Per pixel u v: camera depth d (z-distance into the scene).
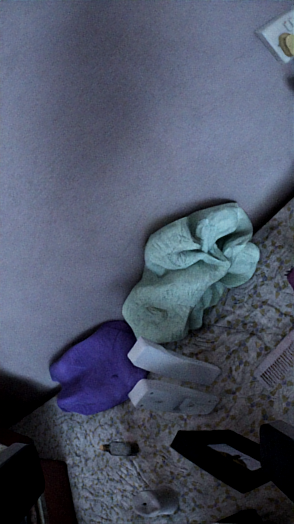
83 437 0.759
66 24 0.342
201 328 0.660
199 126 0.524
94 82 0.428
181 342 0.682
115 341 0.762
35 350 0.847
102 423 0.734
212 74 0.456
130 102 0.467
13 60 0.360
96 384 0.749
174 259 0.570
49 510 0.559
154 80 0.448
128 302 0.667
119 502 0.546
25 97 0.412
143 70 0.431
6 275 0.643
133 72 0.430
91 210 0.593
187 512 0.425
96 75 0.420
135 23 0.367
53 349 0.860
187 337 0.676
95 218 0.607
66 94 0.430
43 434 0.915
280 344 0.494
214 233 0.576
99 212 0.600
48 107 0.437
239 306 0.613
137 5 0.342
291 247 0.576
